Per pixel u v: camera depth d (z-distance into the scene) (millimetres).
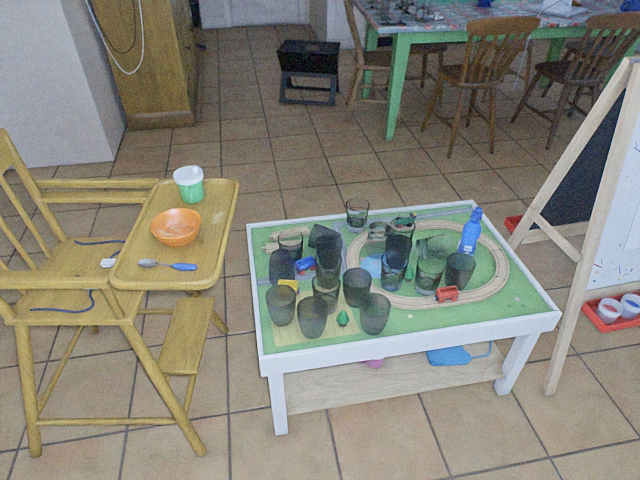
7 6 2246
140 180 1292
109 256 1315
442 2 3096
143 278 1000
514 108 3559
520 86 3923
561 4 2827
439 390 1624
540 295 1369
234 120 3359
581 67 2746
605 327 1334
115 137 2976
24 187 2638
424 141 3116
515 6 3020
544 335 1819
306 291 1376
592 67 2751
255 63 4347
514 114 3302
